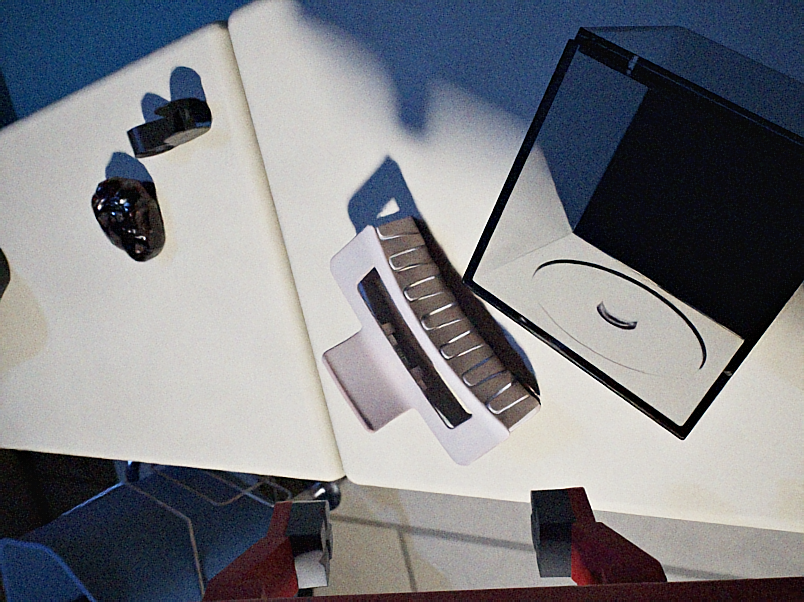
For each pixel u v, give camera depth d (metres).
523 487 0.336
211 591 0.184
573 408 0.310
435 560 1.138
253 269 0.407
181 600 0.977
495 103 0.294
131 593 0.953
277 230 0.398
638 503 0.303
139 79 0.422
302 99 0.353
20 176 0.531
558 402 0.313
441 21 0.298
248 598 0.181
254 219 0.396
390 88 0.321
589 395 0.303
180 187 0.426
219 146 0.397
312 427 0.414
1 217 0.564
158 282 0.465
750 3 0.232
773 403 0.261
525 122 0.288
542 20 0.273
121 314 0.500
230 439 0.464
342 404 0.394
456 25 0.295
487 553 1.070
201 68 0.389
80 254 0.511
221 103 0.387
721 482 0.280
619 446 0.301
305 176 0.366
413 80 0.313
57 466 1.852
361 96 0.332
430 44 0.304
